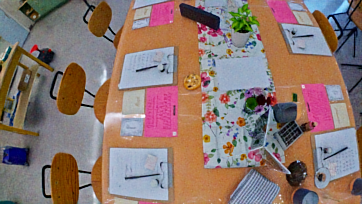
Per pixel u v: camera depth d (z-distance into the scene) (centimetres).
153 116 71.7
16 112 165.5
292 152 56.7
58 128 172.4
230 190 57.0
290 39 71.7
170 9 92.5
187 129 67.5
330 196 46.3
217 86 70.9
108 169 67.3
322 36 69.1
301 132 57.2
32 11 303.4
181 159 64.1
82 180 145.5
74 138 162.9
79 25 236.1
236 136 63.1
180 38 83.0
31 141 177.7
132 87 78.1
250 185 50.4
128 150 68.3
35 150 170.9
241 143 61.9
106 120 75.5
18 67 263.0
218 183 58.7
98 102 114.6
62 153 75.2
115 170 66.4
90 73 188.0
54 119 178.5
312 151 54.5
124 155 67.9
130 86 78.2
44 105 191.9
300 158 55.1
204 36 80.7
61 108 81.9
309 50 68.0
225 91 69.6
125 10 218.1
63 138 166.2
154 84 76.1
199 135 65.9
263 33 76.0
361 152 53.9
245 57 72.2
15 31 263.2
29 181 157.6
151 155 64.8
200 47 78.8
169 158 64.7
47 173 155.8
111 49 193.6
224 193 57.1
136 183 63.2
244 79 68.9
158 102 73.3
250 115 64.6
